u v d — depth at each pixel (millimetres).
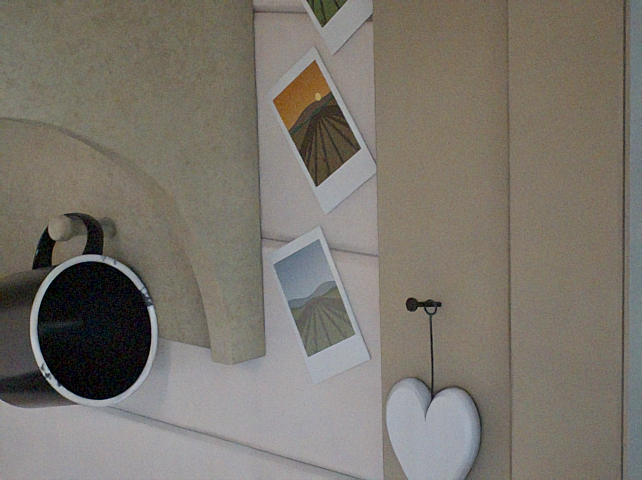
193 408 1083
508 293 855
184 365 1083
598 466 808
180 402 1092
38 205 1150
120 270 1062
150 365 1065
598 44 769
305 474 1017
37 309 1012
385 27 887
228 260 989
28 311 1020
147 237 1068
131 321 1090
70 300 1127
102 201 1096
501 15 830
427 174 882
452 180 870
